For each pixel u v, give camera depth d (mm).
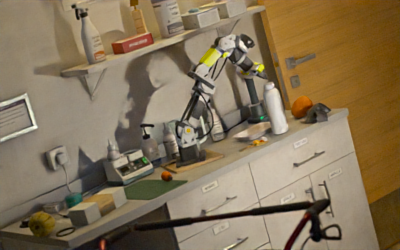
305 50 4901
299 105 4526
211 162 4193
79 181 4287
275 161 4254
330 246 4441
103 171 4359
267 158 4228
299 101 4536
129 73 4480
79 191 4287
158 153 4371
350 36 5086
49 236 3757
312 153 4382
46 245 3778
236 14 4550
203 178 4001
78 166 4321
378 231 5193
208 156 4257
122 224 3821
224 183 4090
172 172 4210
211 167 4108
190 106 4247
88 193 4258
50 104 4243
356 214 4540
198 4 4712
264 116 4680
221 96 4789
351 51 5089
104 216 3819
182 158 4249
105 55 4246
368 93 5160
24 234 3895
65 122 4285
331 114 4450
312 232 2922
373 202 5173
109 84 4417
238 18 4569
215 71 4769
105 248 3226
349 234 4512
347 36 5073
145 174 4260
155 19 4566
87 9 4213
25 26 4176
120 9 4455
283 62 4816
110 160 4238
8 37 4130
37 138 4205
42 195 4182
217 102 4774
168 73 4607
